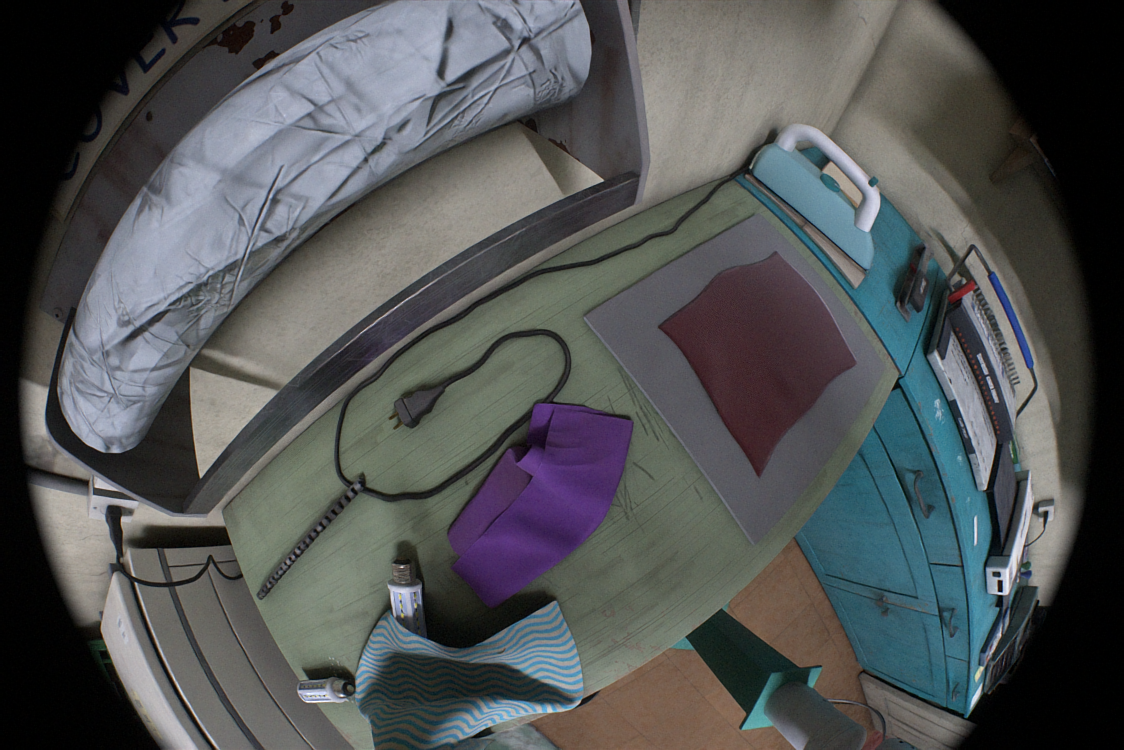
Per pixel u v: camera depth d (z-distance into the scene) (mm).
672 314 352
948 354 301
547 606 264
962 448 276
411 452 326
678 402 323
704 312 351
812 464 295
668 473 311
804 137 311
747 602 906
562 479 284
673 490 306
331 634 258
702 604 268
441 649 219
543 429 325
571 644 261
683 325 346
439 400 341
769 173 392
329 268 207
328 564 287
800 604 873
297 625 258
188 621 150
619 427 316
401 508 308
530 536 286
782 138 344
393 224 217
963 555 220
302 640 251
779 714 250
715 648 535
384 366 349
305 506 308
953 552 253
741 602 909
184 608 157
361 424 336
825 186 335
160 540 203
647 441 321
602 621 269
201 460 219
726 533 289
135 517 143
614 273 379
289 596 270
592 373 344
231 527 294
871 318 356
